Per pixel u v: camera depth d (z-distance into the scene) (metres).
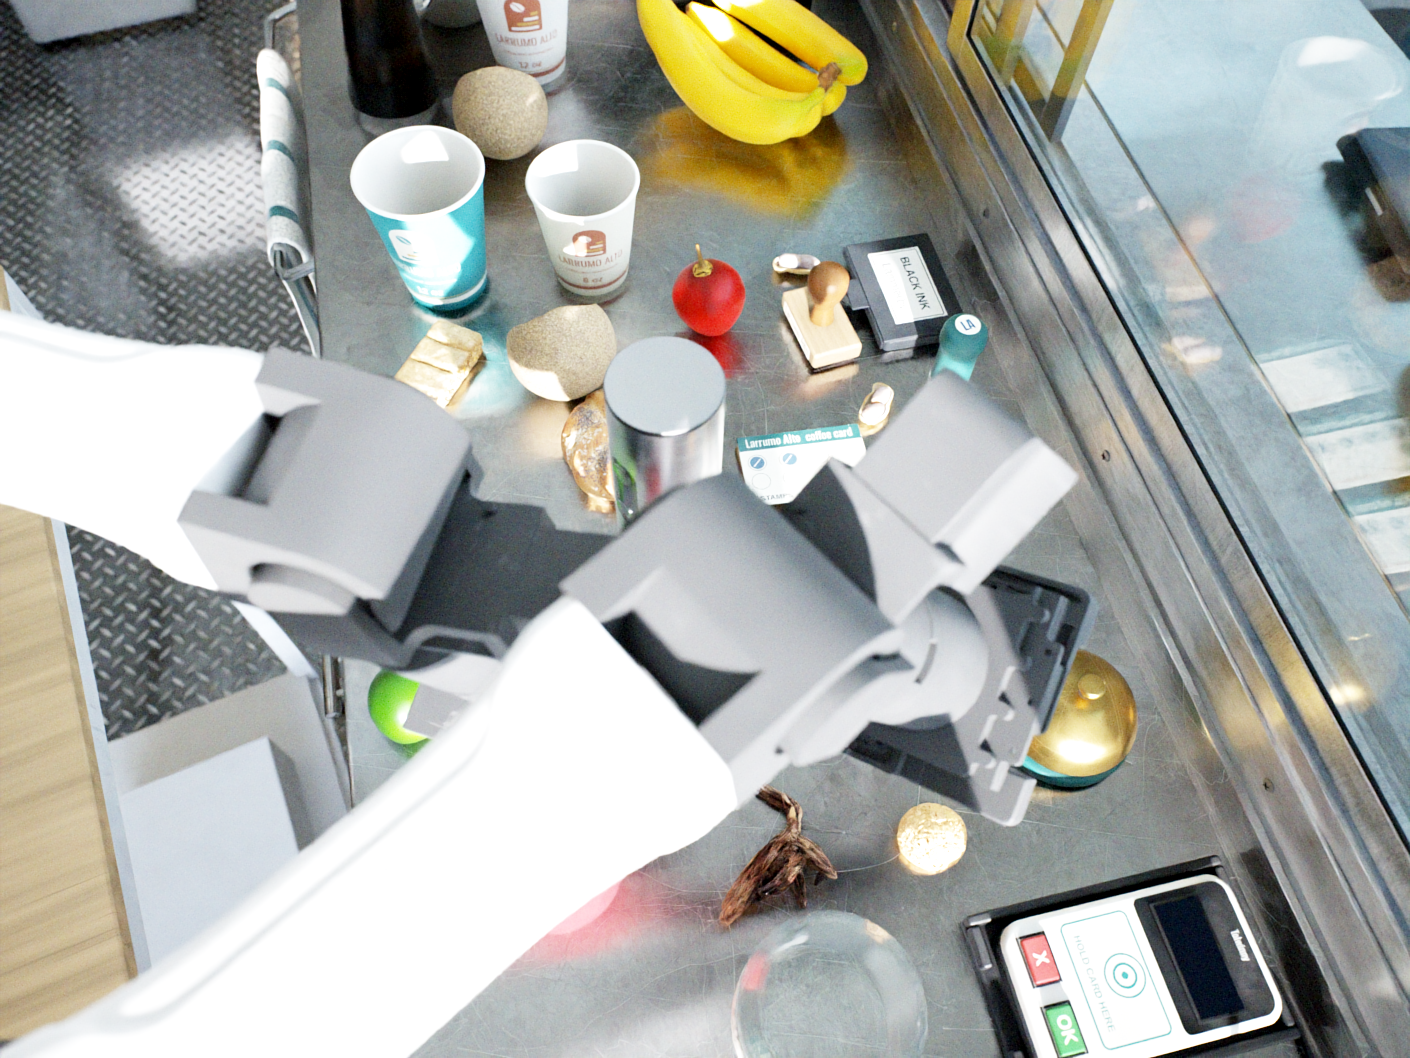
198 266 2.038
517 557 0.362
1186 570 0.622
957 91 0.803
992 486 0.321
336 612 0.322
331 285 0.824
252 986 0.247
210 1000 0.246
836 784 0.639
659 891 0.607
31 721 0.624
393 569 0.324
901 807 0.633
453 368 0.766
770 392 0.781
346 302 0.816
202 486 0.319
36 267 2.029
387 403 0.335
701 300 0.758
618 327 0.809
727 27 0.907
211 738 1.430
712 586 0.281
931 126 0.859
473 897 0.254
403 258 0.759
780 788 0.637
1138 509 0.660
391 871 0.256
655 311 0.817
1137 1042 0.538
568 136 0.911
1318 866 0.552
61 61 2.320
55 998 0.552
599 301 0.821
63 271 2.025
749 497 0.302
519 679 0.274
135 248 2.057
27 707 0.628
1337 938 0.548
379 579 0.319
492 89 0.833
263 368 0.334
